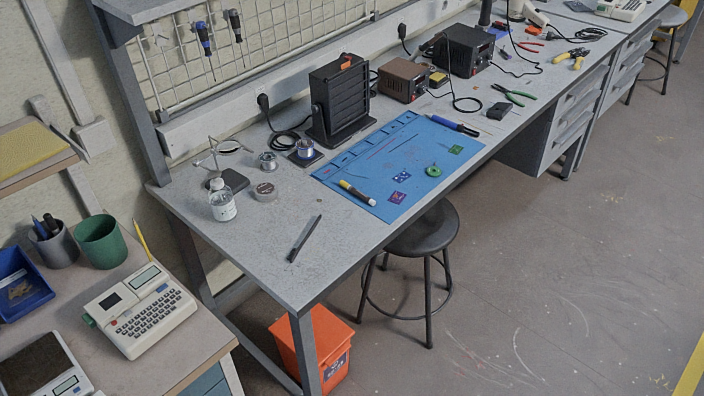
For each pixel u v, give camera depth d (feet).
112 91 4.152
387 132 5.182
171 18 4.244
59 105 3.893
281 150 5.023
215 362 3.504
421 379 5.863
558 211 7.855
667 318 6.379
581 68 6.108
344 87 4.837
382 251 7.341
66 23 3.672
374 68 6.247
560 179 8.415
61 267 4.045
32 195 4.051
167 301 3.603
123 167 4.541
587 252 7.222
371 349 6.168
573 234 7.487
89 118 4.041
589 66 6.139
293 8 5.158
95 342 3.548
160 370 3.375
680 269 6.950
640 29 7.070
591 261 7.097
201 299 5.796
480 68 6.022
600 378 5.813
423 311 6.555
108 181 4.493
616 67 7.386
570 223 7.656
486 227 7.641
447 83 5.930
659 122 9.554
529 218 7.758
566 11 7.362
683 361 5.941
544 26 6.877
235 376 3.956
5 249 3.895
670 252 7.180
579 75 5.990
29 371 3.294
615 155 8.849
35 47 3.595
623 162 8.700
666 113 9.770
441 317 6.480
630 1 7.182
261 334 6.366
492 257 7.200
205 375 3.639
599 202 7.980
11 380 3.250
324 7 5.466
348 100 4.972
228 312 6.589
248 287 6.665
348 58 4.868
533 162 6.819
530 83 5.879
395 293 6.780
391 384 5.827
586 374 5.854
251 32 4.908
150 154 4.417
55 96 3.842
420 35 6.902
